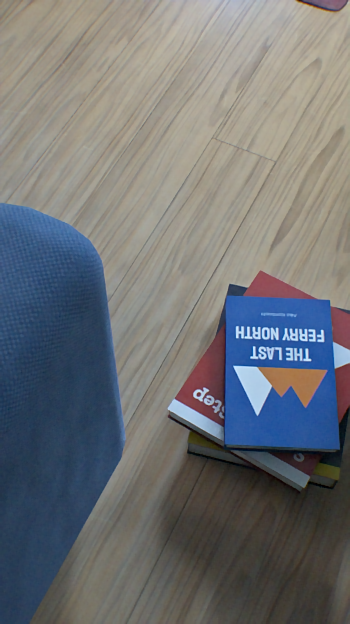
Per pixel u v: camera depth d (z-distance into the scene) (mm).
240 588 1026
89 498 900
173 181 1374
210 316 1235
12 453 595
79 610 1010
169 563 1041
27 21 1580
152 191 1362
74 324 609
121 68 1515
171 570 1037
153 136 1427
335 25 1584
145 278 1270
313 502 1085
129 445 1124
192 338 1214
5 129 1432
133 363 1191
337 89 1492
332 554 1049
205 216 1335
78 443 759
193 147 1414
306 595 1022
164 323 1228
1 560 681
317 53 1542
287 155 1407
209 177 1379
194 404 1078
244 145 1418
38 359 579
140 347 1205
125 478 1100
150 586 1026
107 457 900
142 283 1265
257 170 1388
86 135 1426
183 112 1458
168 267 1281
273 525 1068
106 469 921
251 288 1175
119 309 1240
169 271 1277
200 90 1487
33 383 580
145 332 1219
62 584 1026
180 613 1009
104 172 1382
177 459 1114
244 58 1533
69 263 598
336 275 1276
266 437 1031
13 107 1460
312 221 1332
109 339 728
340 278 1274
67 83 1493
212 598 1019
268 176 1382
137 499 1084
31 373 575
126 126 1439
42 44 1547
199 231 1319
